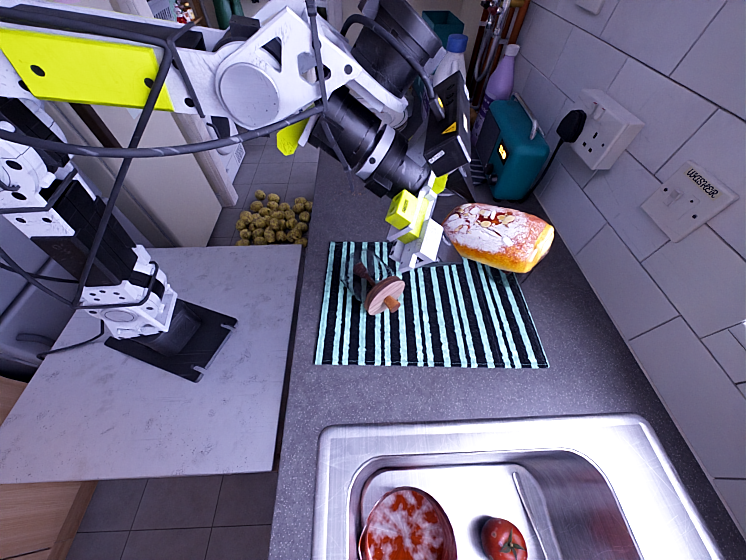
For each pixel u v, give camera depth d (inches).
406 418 16.28
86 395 17.93
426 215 11.53
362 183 29.69
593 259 21.72
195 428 16.88
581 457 15.34
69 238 10.75
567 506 17.16
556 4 24.89
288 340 20.31
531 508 18.86
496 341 19.01
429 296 21.13
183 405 17.64
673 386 16.27
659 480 14.51
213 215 72.93
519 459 19.14
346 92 9.51
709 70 14.17
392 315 20.14
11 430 16.69
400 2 7.33
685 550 12.92
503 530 16.75
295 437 15.65
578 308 20.78
